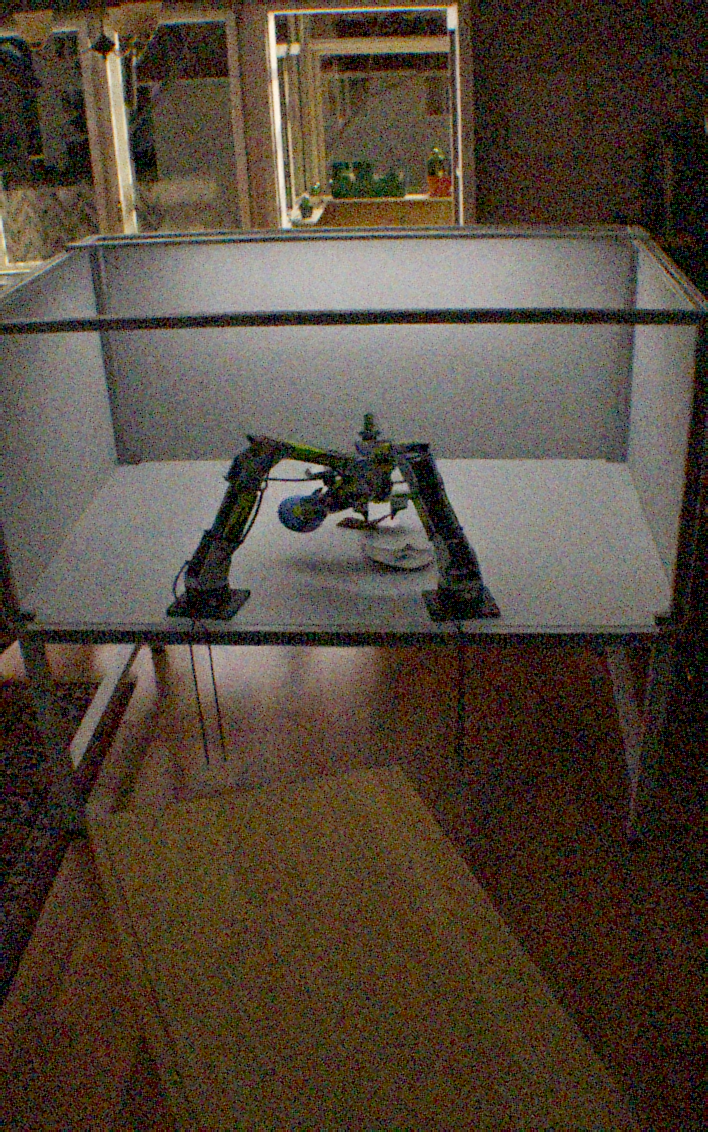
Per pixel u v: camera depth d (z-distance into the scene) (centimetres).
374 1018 146.3
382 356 348.9
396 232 308.2
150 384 358.7
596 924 279.1
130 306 345.2
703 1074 233.8
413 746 351.7
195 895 169.3
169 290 341.8
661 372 292.6
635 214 575.8
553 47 538.7
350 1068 138.7
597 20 529.4
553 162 571.4
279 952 158.1
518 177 577.0
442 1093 134.4
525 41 538.0
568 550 304.2
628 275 326.8
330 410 359.6
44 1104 232.4
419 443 281.2
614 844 306.5
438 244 329.0
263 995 150.7
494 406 355.1
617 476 349.1
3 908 289.7
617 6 524.7
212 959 157.1
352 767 343.1
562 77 546.9
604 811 319.5
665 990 257.5
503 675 386.2
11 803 330.2
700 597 386.1
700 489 248.0
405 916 164.0
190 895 169.4
